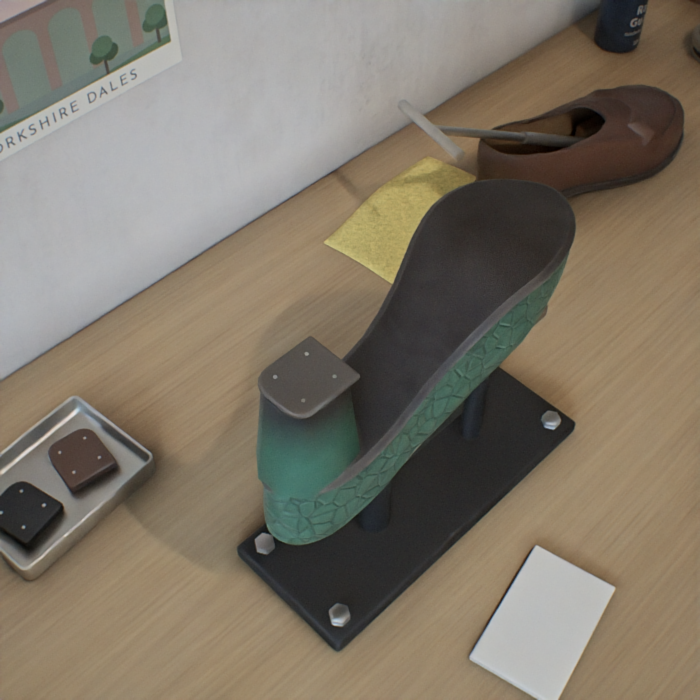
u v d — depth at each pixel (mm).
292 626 641
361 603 639
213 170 828
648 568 670
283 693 612
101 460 713
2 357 766
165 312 824
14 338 765
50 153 693
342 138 935
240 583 661
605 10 1062
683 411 760
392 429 551
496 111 1013
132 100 722
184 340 804
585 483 716
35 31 629
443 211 593
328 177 941
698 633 639
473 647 633
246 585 660
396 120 983
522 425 735
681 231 896
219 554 676
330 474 534
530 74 1059
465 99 1027
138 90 721
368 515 660
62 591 655
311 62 843
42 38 635
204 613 647
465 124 998
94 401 762
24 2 611
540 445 723
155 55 713
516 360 792
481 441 725
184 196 820
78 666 621
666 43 1105
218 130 806
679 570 669
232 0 739
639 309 831
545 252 570
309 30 819
